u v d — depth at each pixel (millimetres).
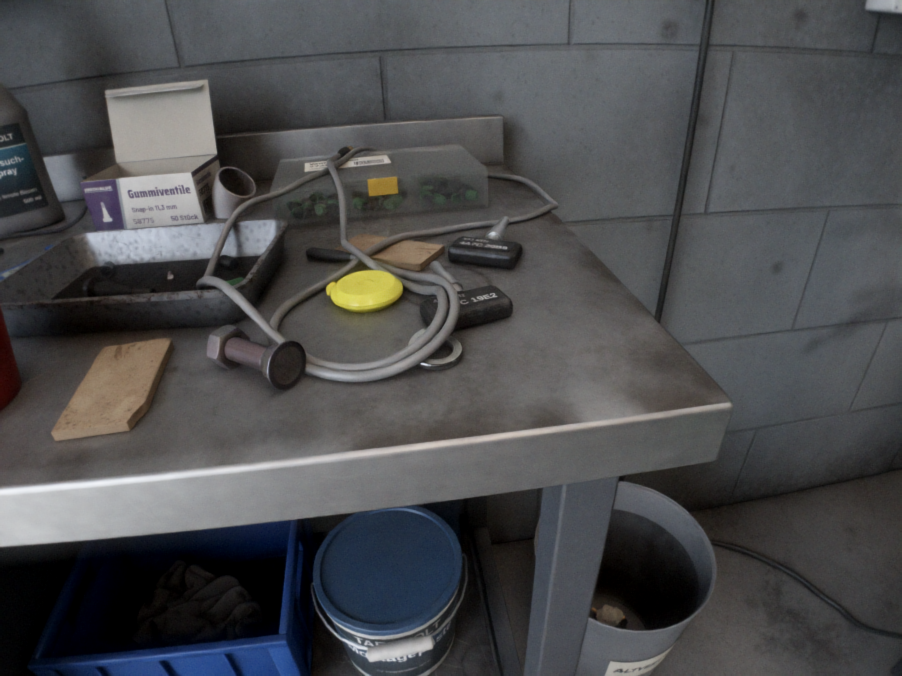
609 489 343
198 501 239
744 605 1023
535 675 481
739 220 842
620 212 807
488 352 305
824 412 1127
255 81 643
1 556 640
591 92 707
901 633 933
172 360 310
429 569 741
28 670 650
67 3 563
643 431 255
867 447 1225
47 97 612
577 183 773
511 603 1063
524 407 261
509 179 620
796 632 963
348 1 611
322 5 609
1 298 349
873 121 779
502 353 304
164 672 691
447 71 669
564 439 250
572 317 336
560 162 753
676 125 746
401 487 251
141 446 245
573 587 400
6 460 237
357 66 651
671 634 728
